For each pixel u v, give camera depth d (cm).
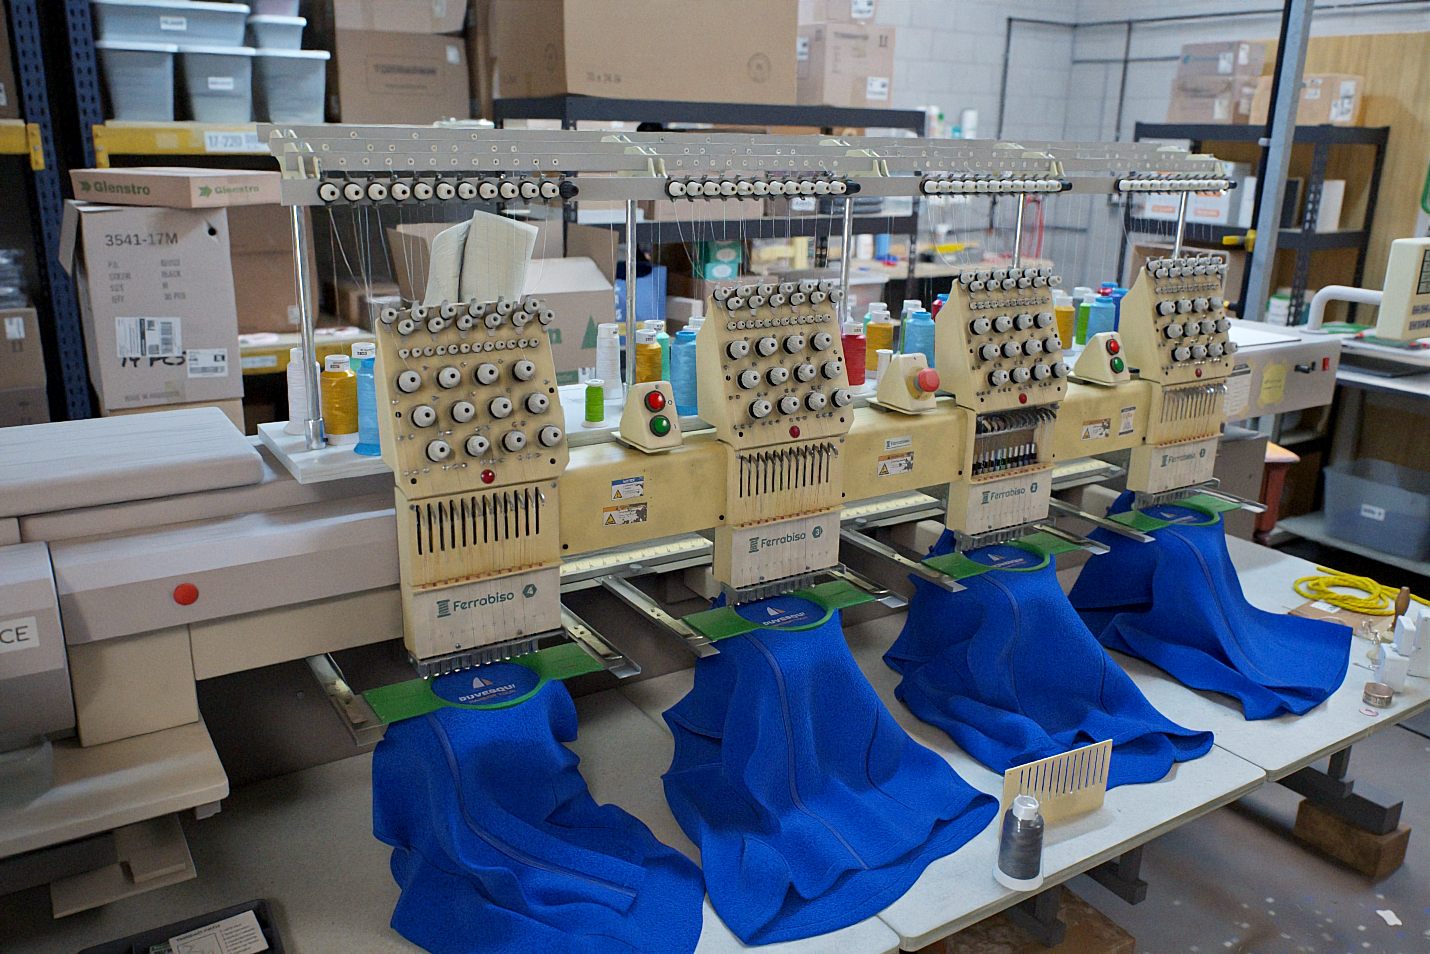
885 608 246.1
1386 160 477.2
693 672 219.1
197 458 148.4
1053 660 201.3
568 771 169.0
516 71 389.6
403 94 546.7
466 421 147.9
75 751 140.0
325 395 160.5
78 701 138.8
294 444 161.2
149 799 130.6
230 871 157.9
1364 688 216.3
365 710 149.0
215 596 141.8
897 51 774.0
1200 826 303.5
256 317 507.1
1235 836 299.5
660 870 159.8
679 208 395.9
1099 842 169.0
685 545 204.9
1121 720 197.1
